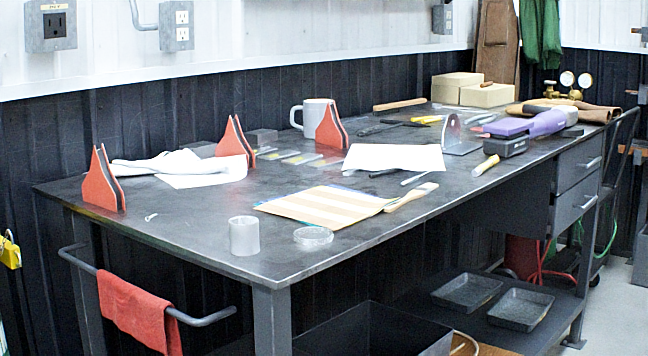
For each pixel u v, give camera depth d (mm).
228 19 1636
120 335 1508
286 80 1839
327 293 2143
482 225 1968
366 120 1955
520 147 1481
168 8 1410
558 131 1681
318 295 2106
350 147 1574
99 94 1377
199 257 891
